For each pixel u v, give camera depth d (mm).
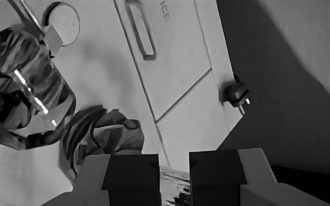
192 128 743
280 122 994
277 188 76
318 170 1005
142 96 640
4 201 477
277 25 876
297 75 909
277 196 73
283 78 931
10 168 480
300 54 881
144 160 89
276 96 964
